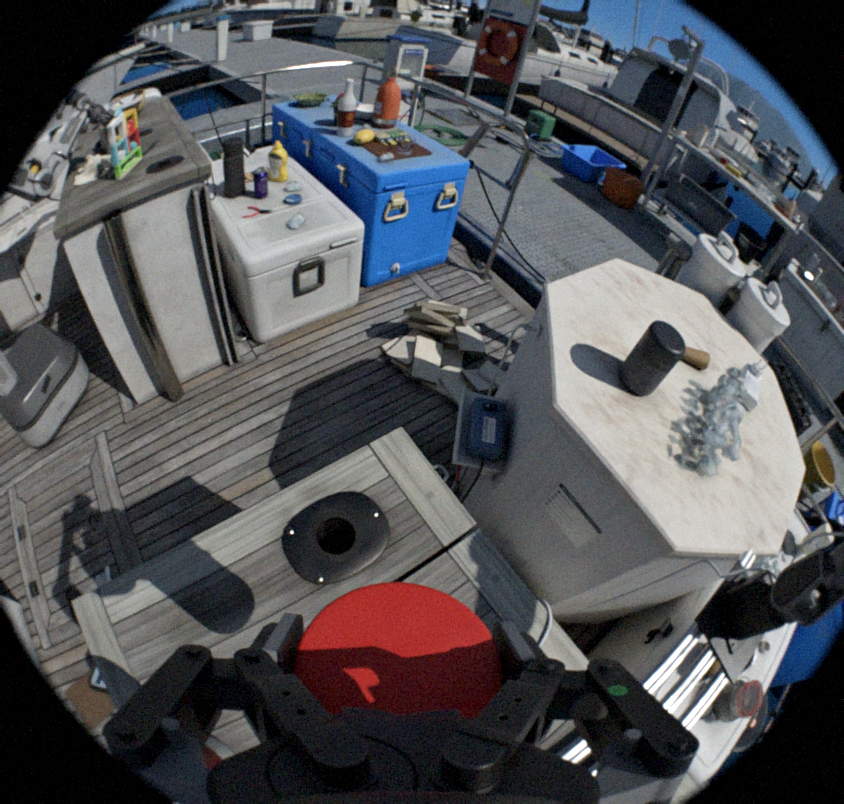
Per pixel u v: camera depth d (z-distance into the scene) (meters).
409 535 0.464
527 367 0.887
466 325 1.787
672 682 0.660
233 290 1.641
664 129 2.700
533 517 0.852
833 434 2.073
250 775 0.053
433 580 0.438
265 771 0.055
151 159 0.906
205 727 0.082
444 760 0.060
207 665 0.094
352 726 0.079
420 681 0.126
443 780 0.059
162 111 1.200
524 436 0.805
